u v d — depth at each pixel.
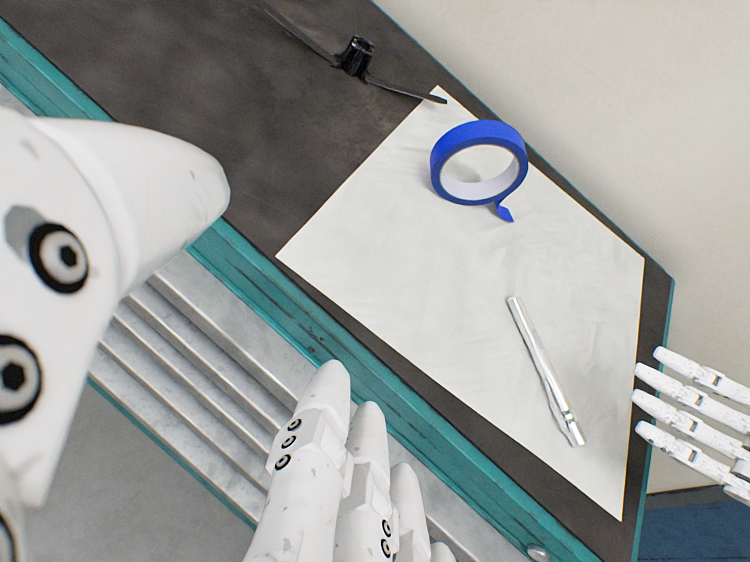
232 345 0.387
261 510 0.715
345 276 0.400
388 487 0.119
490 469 0.380
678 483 0.946
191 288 0.391
